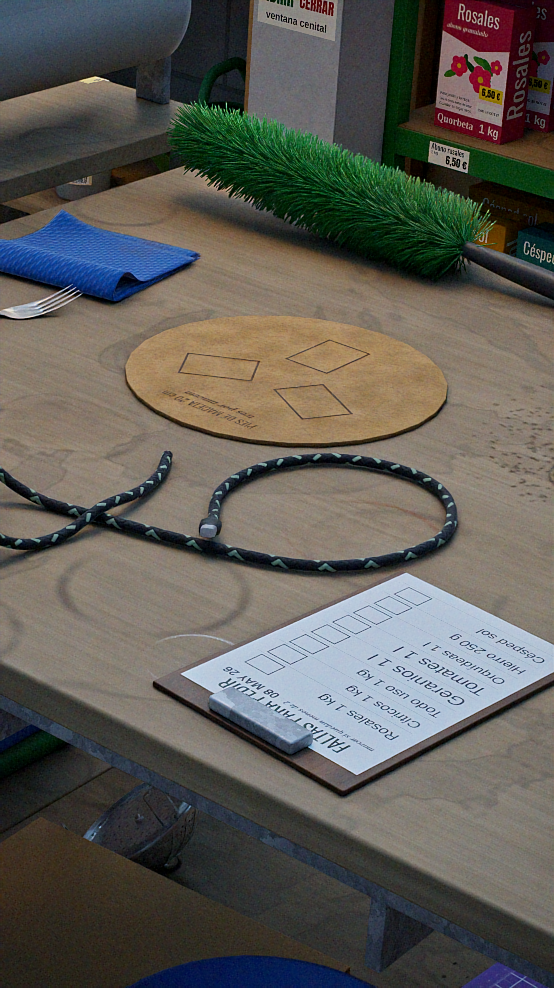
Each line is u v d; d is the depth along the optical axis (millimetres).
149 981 1791
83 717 1392
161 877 2209
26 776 2669
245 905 2303
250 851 2387
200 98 4054
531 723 1398
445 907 1251
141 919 2148
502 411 1821
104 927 2134
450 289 2059
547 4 3576
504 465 1730
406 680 1426
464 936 1291
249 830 1375
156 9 2354
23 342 1889
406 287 2057
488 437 1774
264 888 2330
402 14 3566
